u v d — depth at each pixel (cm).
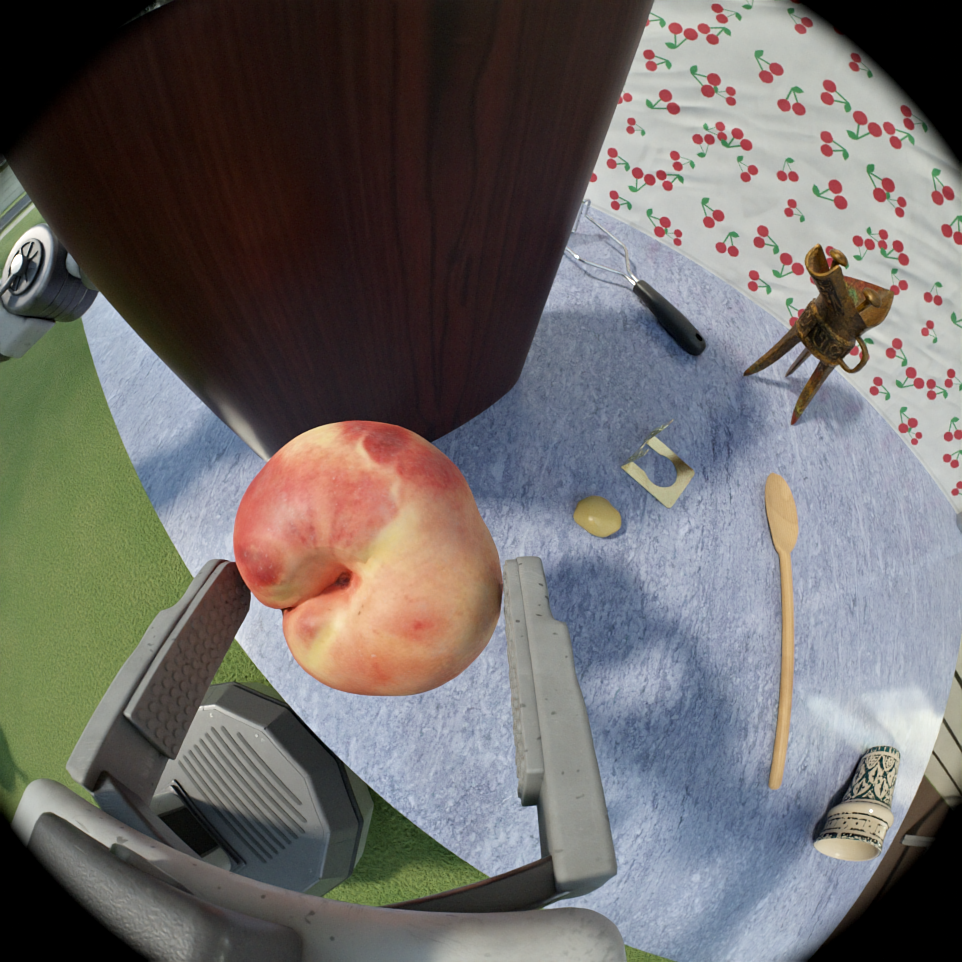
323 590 11.4
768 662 27.3
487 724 25.7
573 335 41.2
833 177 25.6
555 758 6.1
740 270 45.4
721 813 21.8
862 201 24.6
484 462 34.3
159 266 10.4
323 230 12.7
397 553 10.4
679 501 33.4
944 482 34.7
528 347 32.9
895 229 23.3
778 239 37.7
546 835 5.4
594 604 29.6
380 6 5.5
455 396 30.2
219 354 16.0
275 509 10.2
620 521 30.8
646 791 23.3
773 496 33.3
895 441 38.7
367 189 11.9
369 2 5.3
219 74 5.5
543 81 10.3
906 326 29.7
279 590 10.3
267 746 59.2
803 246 35.5
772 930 14.2
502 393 36.5
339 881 51.9
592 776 5.8
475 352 26.4
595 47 9.3
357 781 68.7
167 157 7.0
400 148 10.9
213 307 13.4
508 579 10.9
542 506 32.8
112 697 6.4
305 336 17.4
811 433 37.7
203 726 59.1
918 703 23.3
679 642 28.3
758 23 15.6
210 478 32.8
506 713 26.1
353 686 10.9
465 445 35.0
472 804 23.1
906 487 35.5
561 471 34.2
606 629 28.8
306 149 9.3
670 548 31.6
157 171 7.2
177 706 8.0
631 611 29.4
